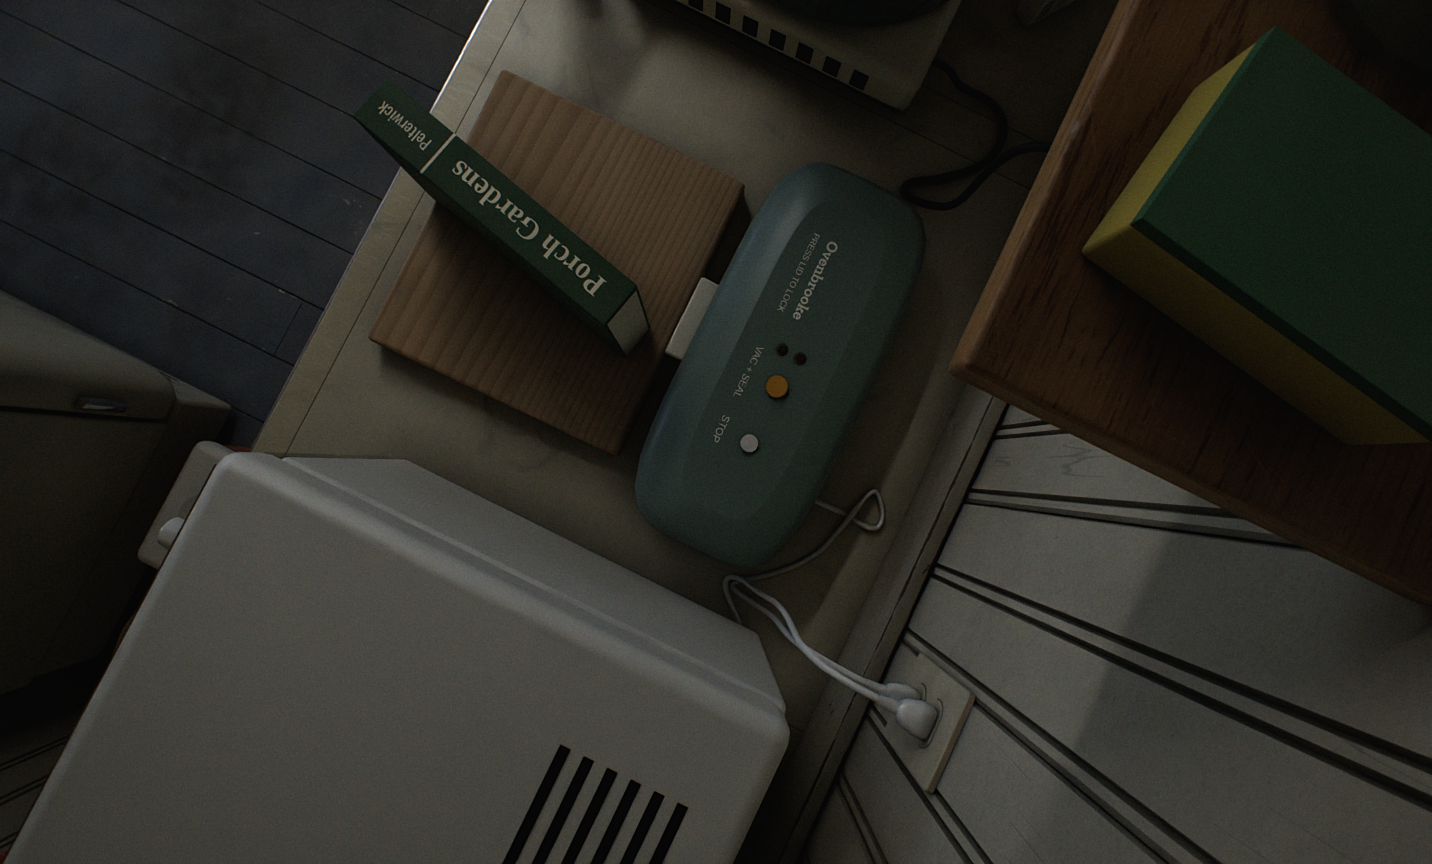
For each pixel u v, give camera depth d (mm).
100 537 1414
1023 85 826
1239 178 206
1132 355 237
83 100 1701
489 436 786
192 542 478
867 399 799
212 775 470
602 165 775
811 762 706
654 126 812
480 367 758
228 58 1716
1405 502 237
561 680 479
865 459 795
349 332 788
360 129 1715
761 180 811
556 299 732
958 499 695
